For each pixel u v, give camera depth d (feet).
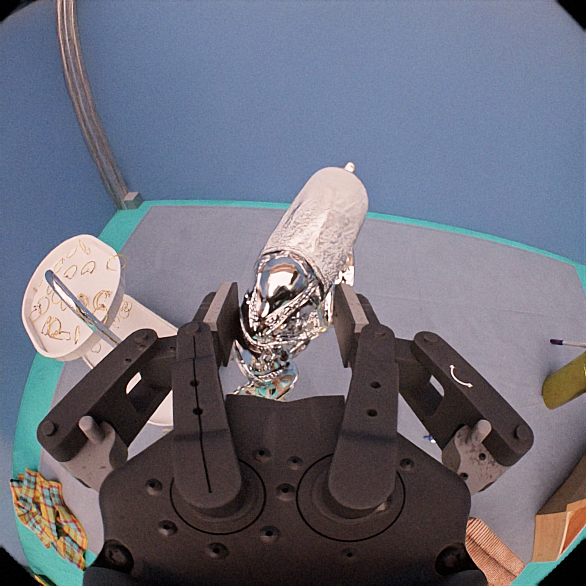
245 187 1.926
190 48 1.052
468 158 1.342
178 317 1.445
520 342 1.220
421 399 0.271
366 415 0.171
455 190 1.569
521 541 0.399
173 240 1.814
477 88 0.939
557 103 0.674
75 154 1.426
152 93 1.309
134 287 1.582
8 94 0.511
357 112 1.317
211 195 2.032
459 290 1.476
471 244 1.707
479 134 1.177
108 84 1.197
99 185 1.807
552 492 0.537
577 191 1.070
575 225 1.307
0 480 0.456
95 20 0.680
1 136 0.645
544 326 1.253
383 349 0.263
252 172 1.806
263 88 1.279
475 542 0.413
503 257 1.628
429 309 1.412
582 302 1.308
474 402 0.184
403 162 1.519
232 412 0.195
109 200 1.982
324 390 1.191
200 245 1.767
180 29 0.928
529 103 0.824
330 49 1.020
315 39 0.981
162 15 0.815
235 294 0.410
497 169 1.315
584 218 1.196
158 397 0.272
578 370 0.710
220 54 1.097
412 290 1.493
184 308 1.479
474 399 0.187
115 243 1.853
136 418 0.231
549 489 0.568
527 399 1.001
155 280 1.608
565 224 1.362
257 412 0.197
